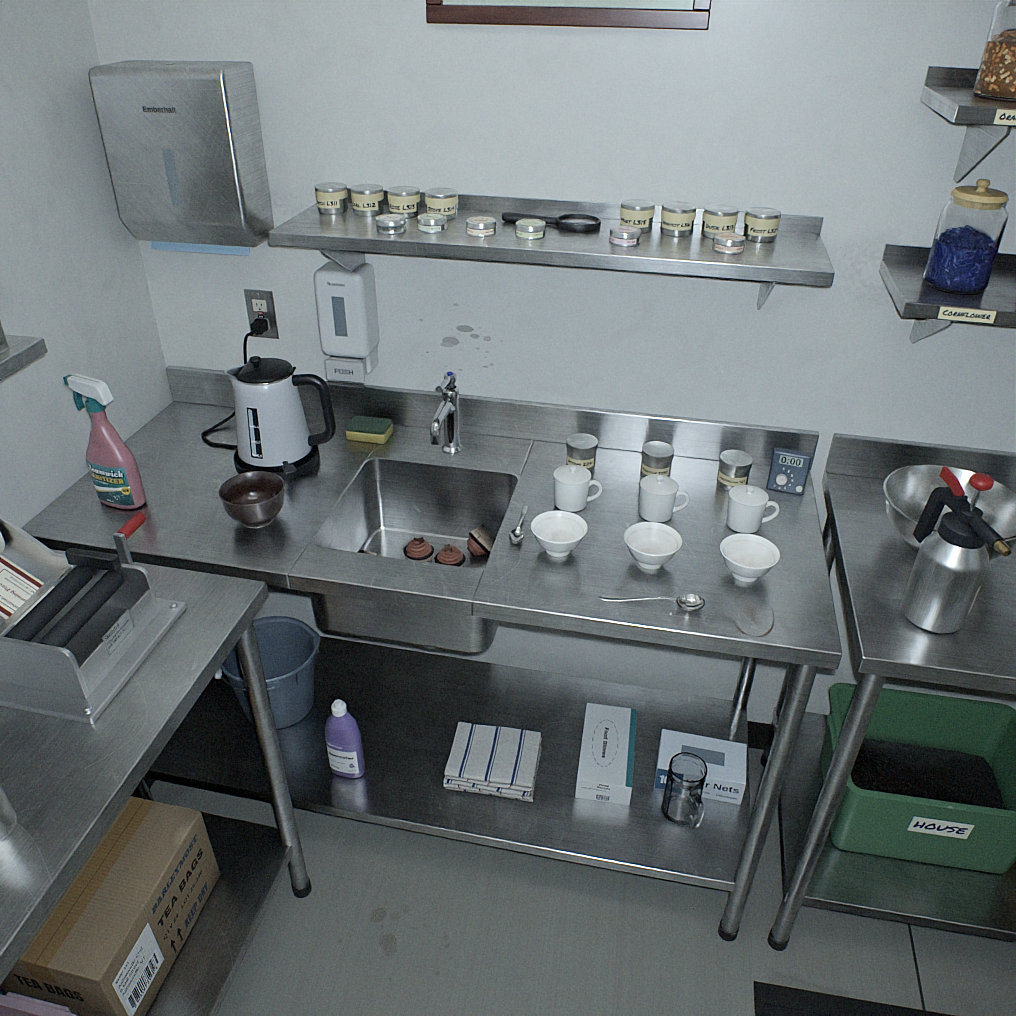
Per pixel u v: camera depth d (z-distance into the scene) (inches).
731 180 60.76
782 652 53.27
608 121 60.37
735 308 65.77
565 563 60.06
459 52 59.95
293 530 63.26
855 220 60.40
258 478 65.09
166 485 68.48
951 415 66.64
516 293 68.95
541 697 86.45
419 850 80.27
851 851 71.44
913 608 54.07
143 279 75.05
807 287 63.71
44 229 62.35
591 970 70.65
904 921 67.05
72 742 46.02
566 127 61.20
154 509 65.52
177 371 79.34
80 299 67.28
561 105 60.46
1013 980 69.59
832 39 54.65
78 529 63.17
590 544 62.01
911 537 58.76
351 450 73.47
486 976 70.18
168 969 62.17
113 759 45.08
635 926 73.96
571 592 57.34
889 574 59.17
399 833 81.82
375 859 79.40
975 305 53.31
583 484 64.23
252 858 70.63
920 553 52.97
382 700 85.94
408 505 74.53
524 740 78.72
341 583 58.17
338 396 77.04
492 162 63.68
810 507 66.35
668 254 56.29
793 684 55.93
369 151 65.17
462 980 69.89
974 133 53.87
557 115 60.88
